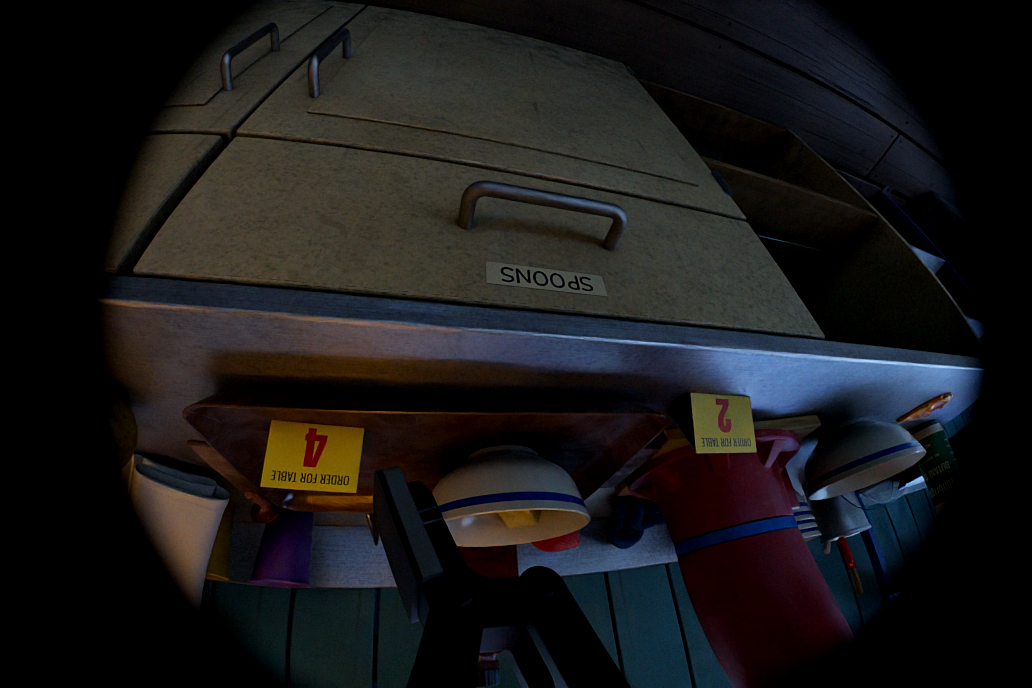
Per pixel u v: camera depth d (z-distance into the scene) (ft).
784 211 2.249
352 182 0.959
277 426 0.919
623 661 1.945
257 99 1.121
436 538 0.319
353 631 1.734
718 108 2.916
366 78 1.370
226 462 0.954
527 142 1.331
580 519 1.213
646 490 1.511
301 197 0.875
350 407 0.804
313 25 1.705
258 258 0.732
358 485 1.353
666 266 1.083
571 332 0.818
